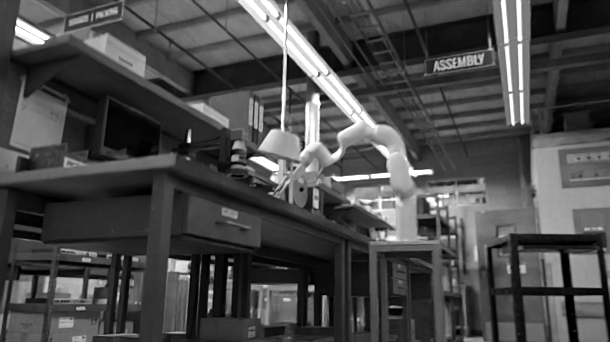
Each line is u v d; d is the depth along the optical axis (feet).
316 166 18.760
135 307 16.586
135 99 6.846
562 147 22.833
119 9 12.751
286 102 23.365
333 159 8.732
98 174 4.519
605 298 11.741
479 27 19.514
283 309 33.817
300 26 20.175
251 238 5.496
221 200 5.119
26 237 8.405
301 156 8.798
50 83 6.231
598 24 17.819
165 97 6.738
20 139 5.781
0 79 5.543
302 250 10.777
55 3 17.231
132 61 6.412
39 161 5.262
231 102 9.153
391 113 27.468
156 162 4.264
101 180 4.744
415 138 31.874
